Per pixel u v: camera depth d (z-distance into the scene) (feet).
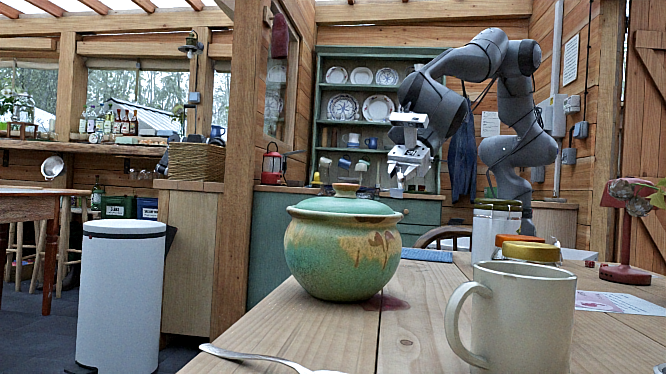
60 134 13.104
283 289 2.167
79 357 6.234
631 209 2.551
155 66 13.221
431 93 3.611
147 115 27.356
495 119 11.793
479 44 3.987
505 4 11.550
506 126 11.771
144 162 13.049
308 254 1.862
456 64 3.971
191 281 7.536
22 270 11.831
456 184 11.496
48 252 9.106
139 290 6.316
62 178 13.079
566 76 8.873
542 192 9.954
